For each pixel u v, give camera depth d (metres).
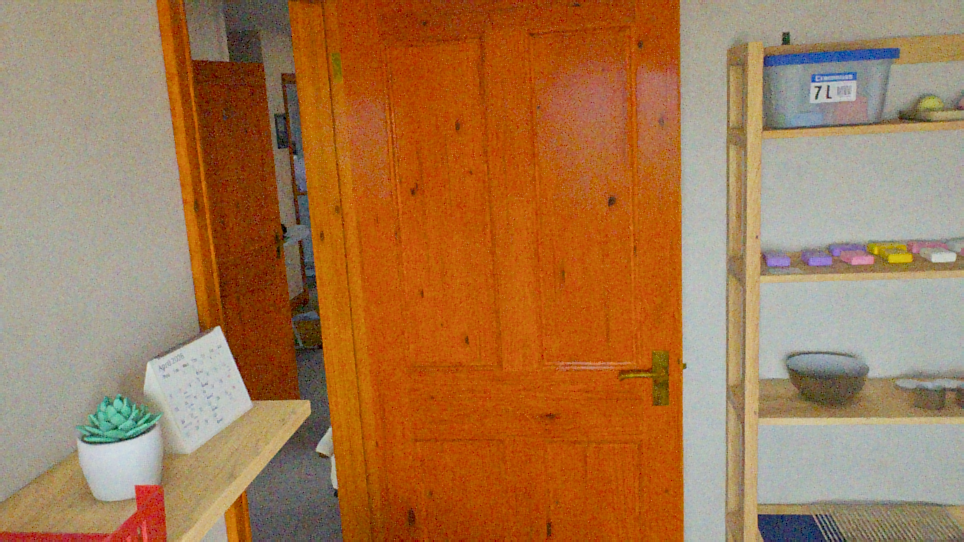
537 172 2.041
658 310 2.055
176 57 1.202
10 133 0.879
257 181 4.372
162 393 0.928
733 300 2.169
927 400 1.976
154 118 1.173
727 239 2.163
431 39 2.008
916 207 2.122
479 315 2.147
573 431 2.160
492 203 2.070
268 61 6.796
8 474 0.860
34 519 0.804
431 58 2.027
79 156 0.997
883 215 2.136
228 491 0.844
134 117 1.121
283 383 4.613
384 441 2.256
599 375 2.116
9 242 0.872
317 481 3.791
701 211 2.194
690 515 2.380
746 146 1.866
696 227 2.204
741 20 2.081
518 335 2.129
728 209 2.133
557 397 2.147
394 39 2.023
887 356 2.211
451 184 2.086
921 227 2.130
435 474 2.266
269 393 4.475
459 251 2.120
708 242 2.208
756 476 2.017
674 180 1.981
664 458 2.135
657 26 1.913
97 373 1.020
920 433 2.244
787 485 2.324
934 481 2.267
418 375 2.198
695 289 2.240
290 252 7.160
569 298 2.098
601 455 2.175
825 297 2.199
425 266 2.143
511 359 2.146
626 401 2.119
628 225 2.035
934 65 2.045
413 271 2.151
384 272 2.152
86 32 1.019
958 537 2.100
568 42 1.965
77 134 0.995
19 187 0.890
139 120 1.134
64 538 0.748
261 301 4.416
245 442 0.963
